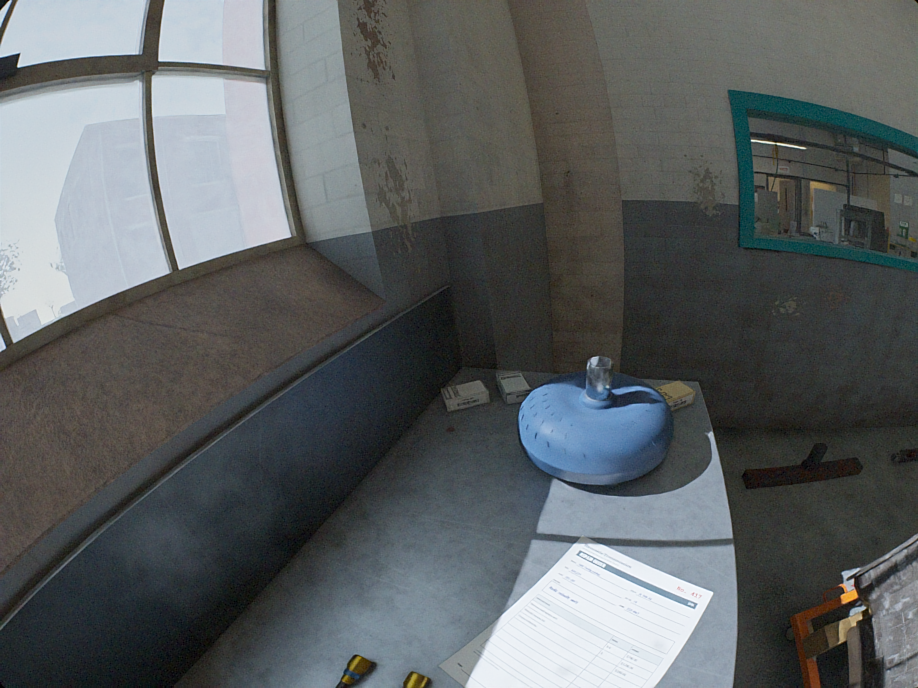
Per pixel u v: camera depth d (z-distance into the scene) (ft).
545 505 1.677
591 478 1.633
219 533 1.093
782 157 16.208
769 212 3.890
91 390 0.875
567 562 1.321
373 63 1.762
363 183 1.925
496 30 3.005
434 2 1.831
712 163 3.789
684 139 3.793
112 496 0.738
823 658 1.122
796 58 2.145
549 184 4.953
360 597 1.242
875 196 12.911
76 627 0.359
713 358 5.149
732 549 1.124
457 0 2.034
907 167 7.104
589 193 4.790
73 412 0.774
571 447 1.660
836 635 1.026
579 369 6.284
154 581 0.757
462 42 2.219
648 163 4.208
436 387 2.849
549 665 0.861
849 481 3.256
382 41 1.776
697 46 2.871
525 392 2.592
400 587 1.295
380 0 1.612
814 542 2.703
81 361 0.903
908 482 2.411
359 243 2.128
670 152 3.986
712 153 3.713
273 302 1.749
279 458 1.441
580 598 1.131
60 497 0.565
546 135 4.571
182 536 0.932
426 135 2.507
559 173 4.808
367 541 1.565
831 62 1.793
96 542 0.598
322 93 1.683
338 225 2.122
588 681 0.758
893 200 9.699
